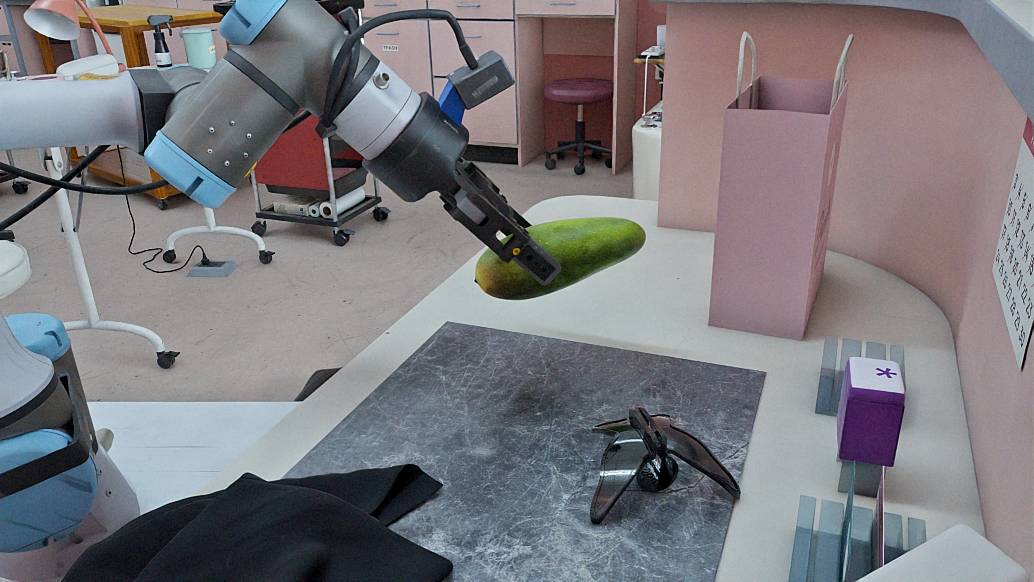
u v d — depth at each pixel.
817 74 0.890
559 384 0.686
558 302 0.836
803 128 0.678
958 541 0.294
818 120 0.669
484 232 0.602
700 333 0.766
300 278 2.866
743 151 0.706
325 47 0.570
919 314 0.789
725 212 0.732
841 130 0.810
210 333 2.495
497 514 0.538
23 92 0.594
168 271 2.950
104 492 0.733
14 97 0.590
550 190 3.716
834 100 0.700
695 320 0.791
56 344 0.680
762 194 0.715
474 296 0.856
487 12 3.805
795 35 0.887
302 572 0.466
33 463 0.557
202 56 2.685
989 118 0.700
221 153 0.561
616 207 1.105
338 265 2.966
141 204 3.696
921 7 0.736
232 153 0.565
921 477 0.563
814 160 0.682
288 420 0.650
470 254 3.028
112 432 0.832
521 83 3.926
